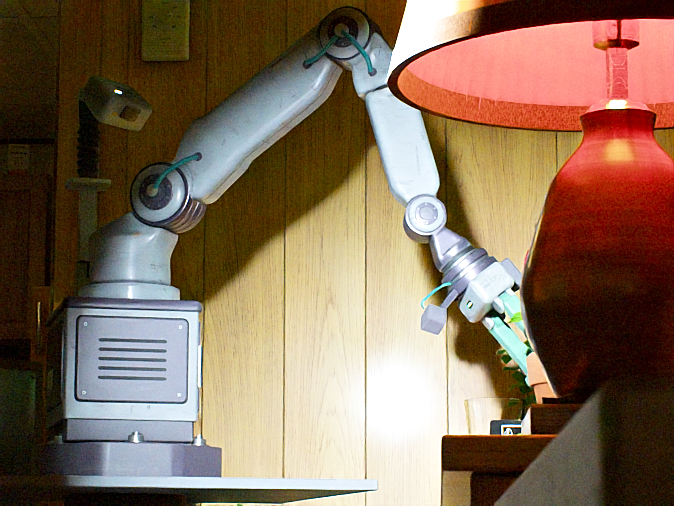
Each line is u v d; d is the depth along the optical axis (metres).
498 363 3.140
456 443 1.262
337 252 3.186
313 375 3.153
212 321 3.177
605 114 1.360
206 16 3.267
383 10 3.251
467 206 3.186
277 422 3.143
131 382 2.231
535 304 1.330
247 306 3.178
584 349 1.305
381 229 3.188
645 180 1.324
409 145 2.252
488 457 1.259
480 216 3.182
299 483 2.111
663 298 1.291
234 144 2.313
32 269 8.163
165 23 3.237
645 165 1.331
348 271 3.179
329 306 3.171
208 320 3.178
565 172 1.353
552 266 1.320
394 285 3.171
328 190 3.204
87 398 2.216
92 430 2.218
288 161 3.216
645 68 1.542
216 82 3.245
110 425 2.224
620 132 1.356
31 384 3.619
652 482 0.255
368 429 3.133
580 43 1.543
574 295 1.303
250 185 3.212
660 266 1.295
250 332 3.170
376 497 3.114
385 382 3.145
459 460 1.260
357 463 3.125
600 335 1.297
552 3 1.242
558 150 3.194
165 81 3.251
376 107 2.263
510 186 3.188
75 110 3.235
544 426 1.280
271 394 3.151
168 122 3.238
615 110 1.358
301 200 3.204
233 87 3.242
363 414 3.138
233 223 3.203
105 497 2.237
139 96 2.832
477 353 3.144
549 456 0.376
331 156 3.213
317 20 3.254
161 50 3.235
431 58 1.475
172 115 3.240
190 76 3.250
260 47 3.251
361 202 3.198
